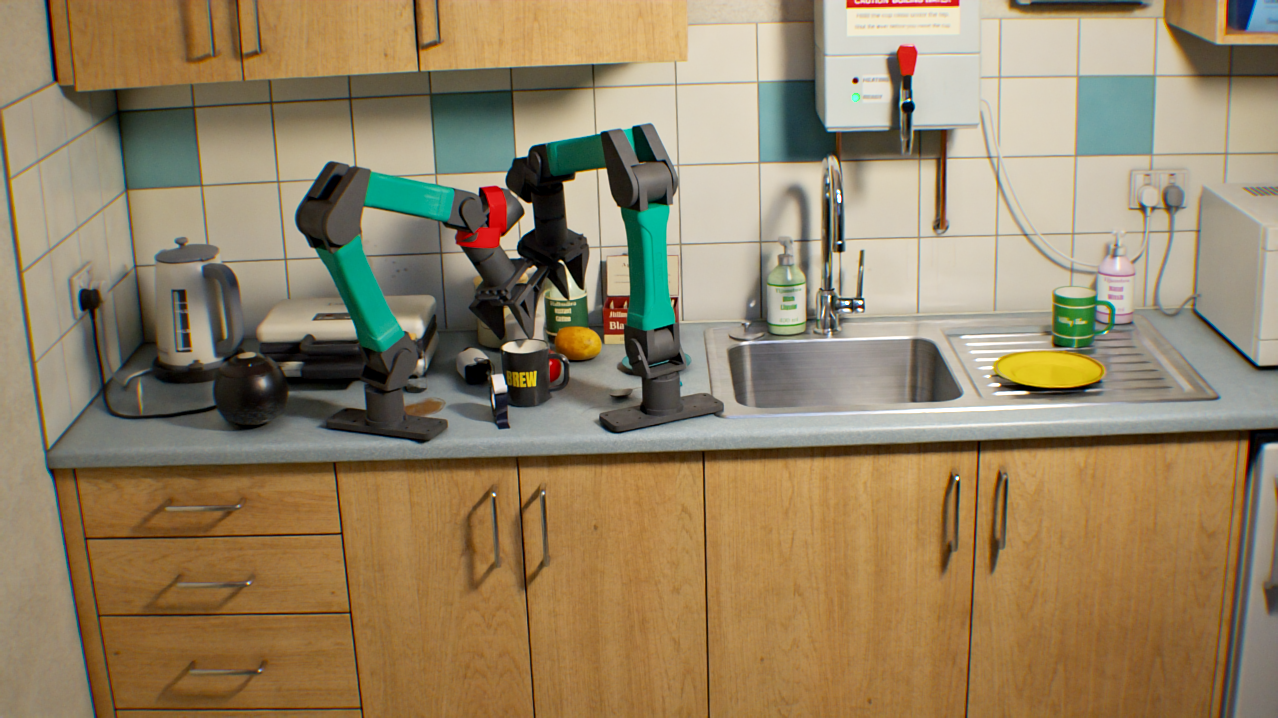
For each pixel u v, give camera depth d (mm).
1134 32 3072
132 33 2756
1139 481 2743
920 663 2849
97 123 3004
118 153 3120
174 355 3011
